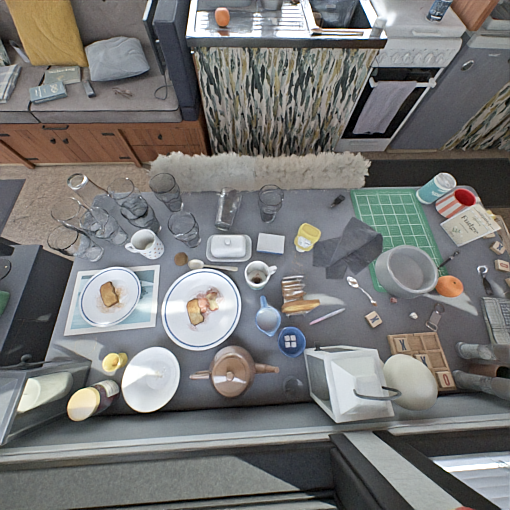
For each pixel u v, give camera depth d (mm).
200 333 695
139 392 614
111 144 1677
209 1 1204
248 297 751
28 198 1741
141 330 700
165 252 806
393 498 266
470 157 2056
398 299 764
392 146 1968
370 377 438
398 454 363
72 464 387
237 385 548
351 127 1739
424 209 914
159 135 1594
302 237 722
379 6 1279
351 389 446
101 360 664
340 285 777
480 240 864
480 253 842
